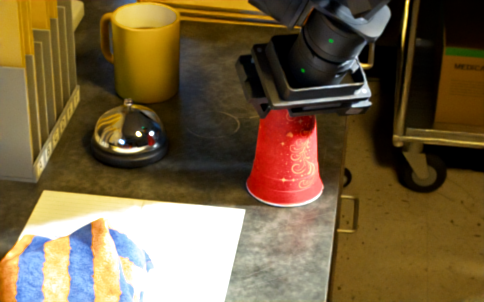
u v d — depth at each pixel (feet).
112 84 4.538
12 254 3.507
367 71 9.866
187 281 3.468
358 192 8.394
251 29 4.998
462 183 8.528
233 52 4.803
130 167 4.004
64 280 3.231
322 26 3.311
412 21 7.577
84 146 4.131
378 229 7.998
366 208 8.218
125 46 4.289
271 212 3.797
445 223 8.078
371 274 7.557
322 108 3.606
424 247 7.827
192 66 4.685
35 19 3.961
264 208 3.816
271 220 3.758
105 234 3.318
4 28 3.661
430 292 7.407
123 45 4.291
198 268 3.525
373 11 3.196
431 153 8.256
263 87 3.532
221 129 4.255
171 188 3.908
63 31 4.152
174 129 4.248
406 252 7.774
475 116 8.167
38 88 3.950
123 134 3.967
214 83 4.563
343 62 3.422
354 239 7.890
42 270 3.251
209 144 4.161
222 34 4.949
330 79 3.479
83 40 4.871
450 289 7.438
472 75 8.002
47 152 4.018
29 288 3.194
